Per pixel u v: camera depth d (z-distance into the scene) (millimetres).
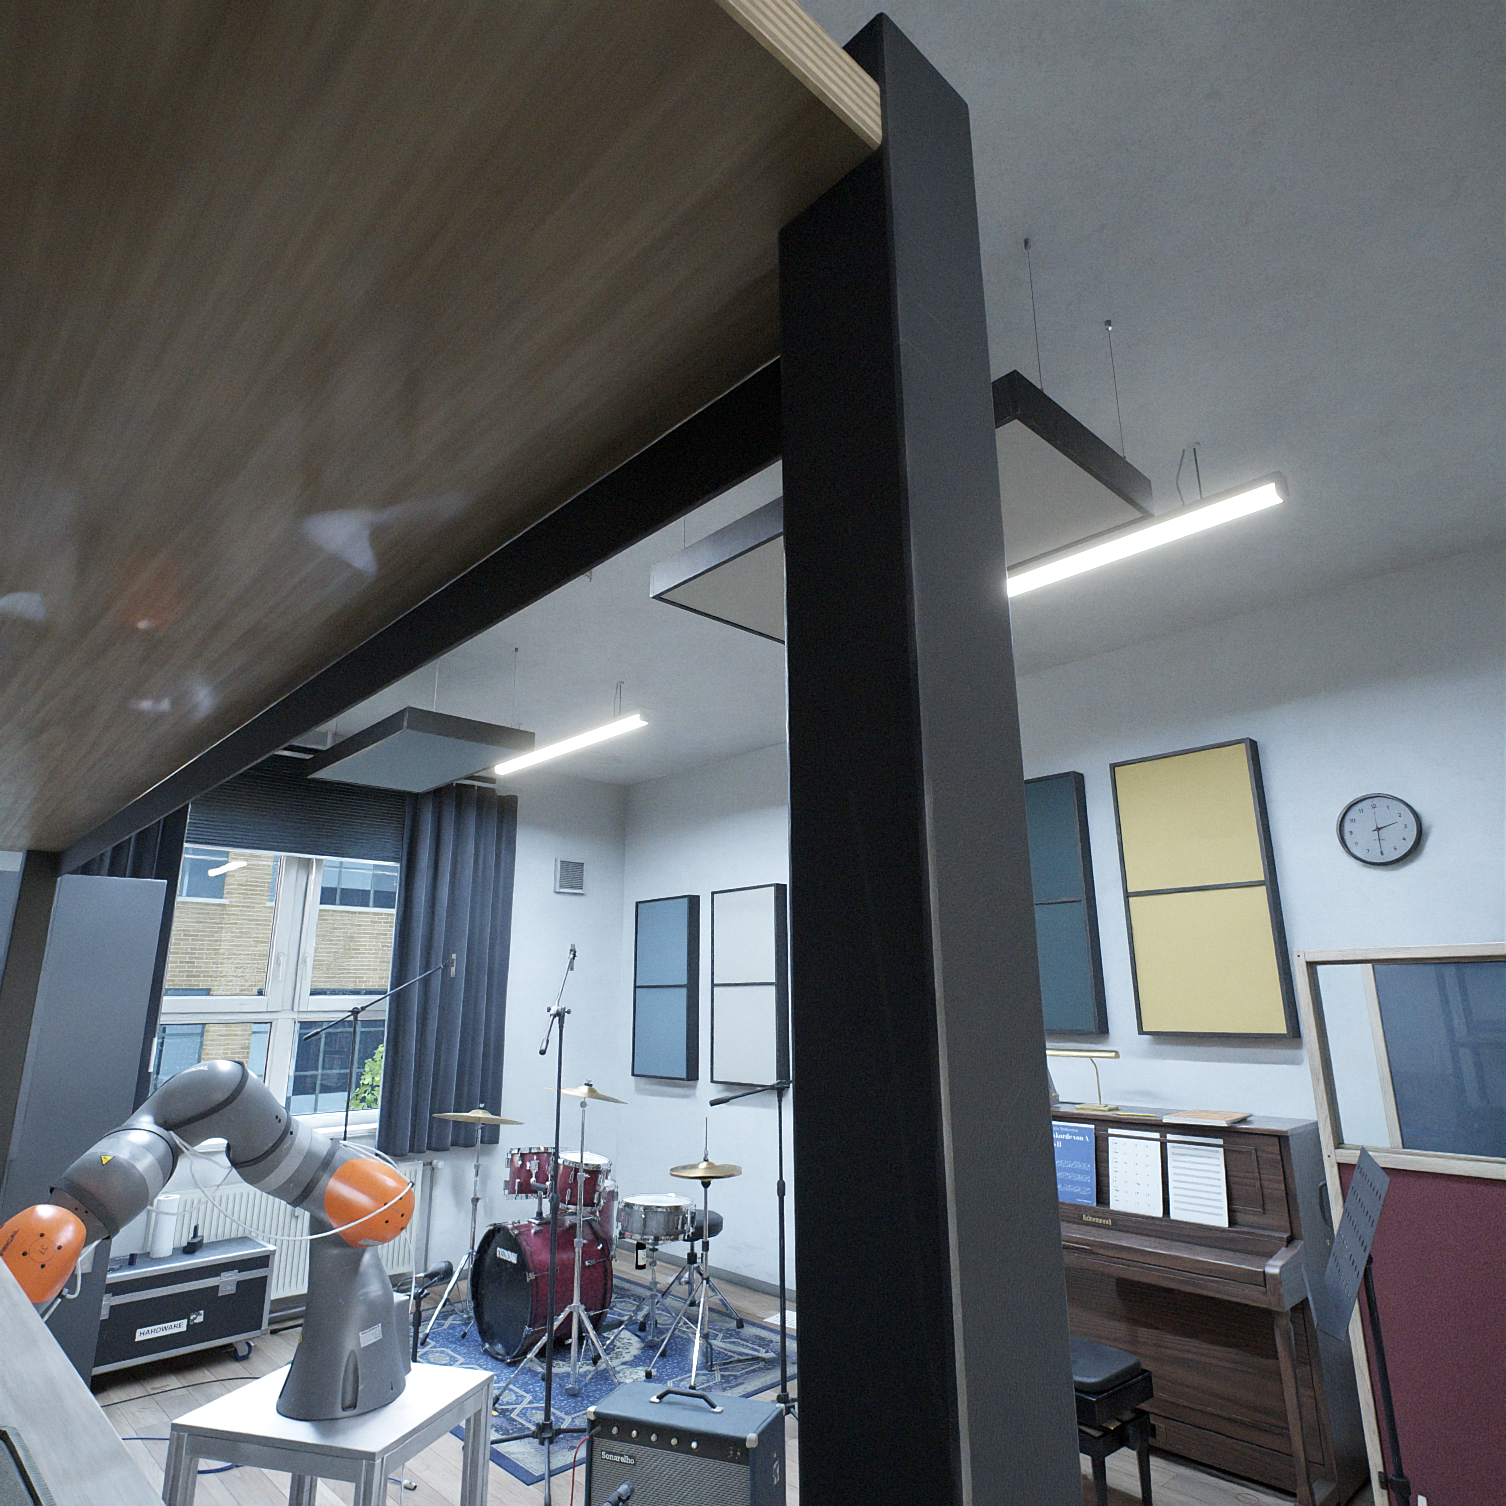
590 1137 6582
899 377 186
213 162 204
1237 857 3910
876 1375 151
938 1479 140
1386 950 2785
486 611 376
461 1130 5837
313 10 173
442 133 198
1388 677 3702
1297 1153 3390
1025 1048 170
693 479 286
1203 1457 3388
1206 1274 3246
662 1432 2786
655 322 253
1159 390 2613
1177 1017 3975
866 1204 158
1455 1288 2546
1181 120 1807
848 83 196
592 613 4083
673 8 173
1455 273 2198
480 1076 5925
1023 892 180
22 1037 1062
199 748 671
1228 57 1687
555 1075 6487
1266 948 3773
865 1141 160
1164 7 1600
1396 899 3558
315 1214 1864
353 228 222
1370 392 2630
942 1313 144
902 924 162
